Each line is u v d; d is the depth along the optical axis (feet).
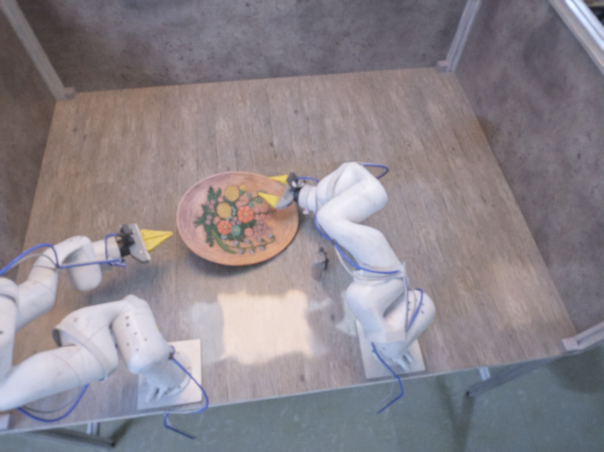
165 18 5.174
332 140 5.579
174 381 3.770
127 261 4.607
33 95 5.207
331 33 5.667
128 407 3.856
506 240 4.869
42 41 5.198
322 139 5.584
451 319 4.368
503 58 5.097
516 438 6.378
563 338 4.292
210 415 6.439
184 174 5.231
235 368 4.061
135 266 4.580
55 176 5.166
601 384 6.814
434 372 4.090
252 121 5.716
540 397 6.691
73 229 4.793
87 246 3.584
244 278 4.542
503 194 5.203
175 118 5.709
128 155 5.362
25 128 4.948
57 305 4.331
